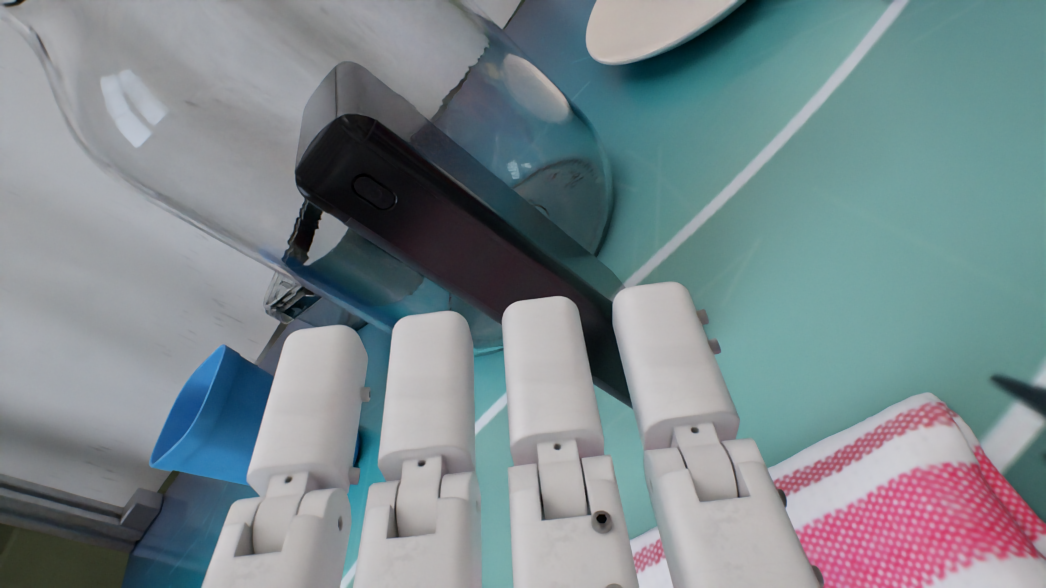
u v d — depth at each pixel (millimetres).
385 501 81
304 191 145
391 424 89
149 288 582
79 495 610
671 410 85
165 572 518
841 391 175
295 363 100
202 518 518
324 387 96
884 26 233
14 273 530
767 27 286
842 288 191
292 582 73
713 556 68
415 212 154
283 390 96
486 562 244
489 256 167
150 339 593
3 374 553
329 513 82
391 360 100
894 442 137
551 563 70
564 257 192
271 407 94
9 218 519
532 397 89
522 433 86
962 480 125
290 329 611
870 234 193
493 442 280
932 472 128
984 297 160
